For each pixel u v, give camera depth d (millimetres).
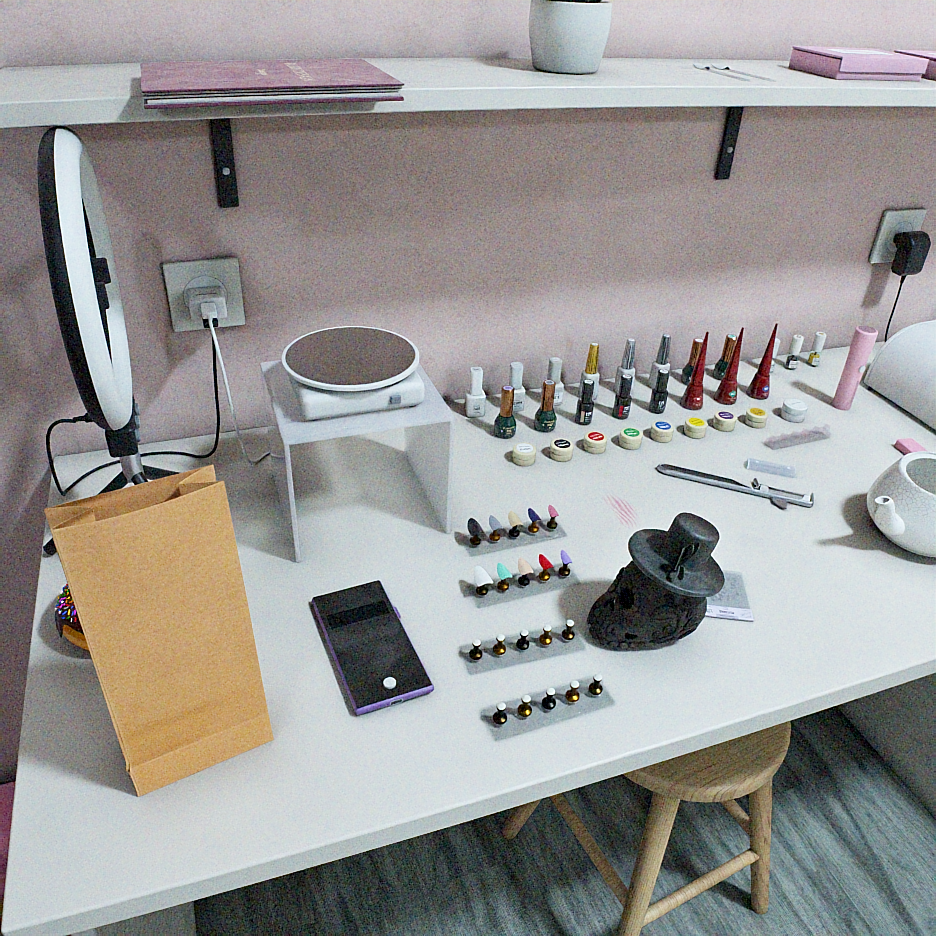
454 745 651
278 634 744
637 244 1088
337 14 812
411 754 642
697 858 1363
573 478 975
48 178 572
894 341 1167
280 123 853
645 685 711
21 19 724
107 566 499
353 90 622
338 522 886
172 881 546
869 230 1213
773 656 744
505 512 914
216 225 889
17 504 992
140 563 510
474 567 833
